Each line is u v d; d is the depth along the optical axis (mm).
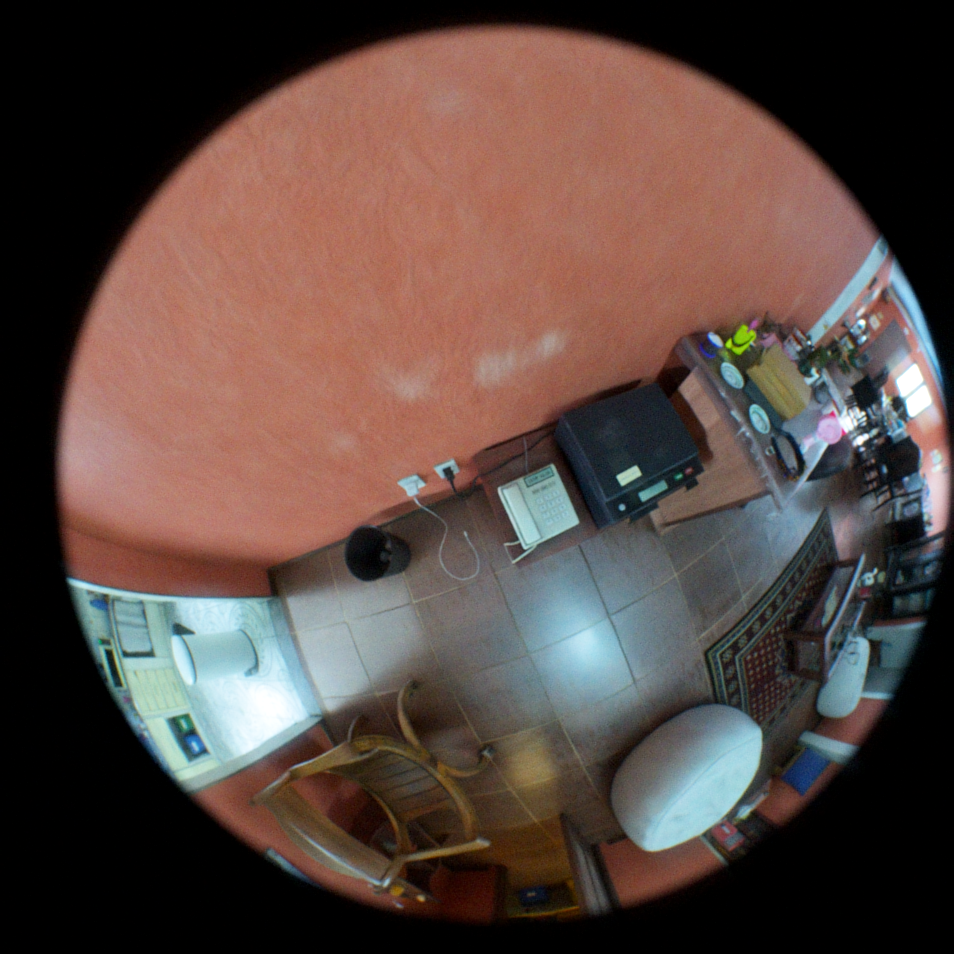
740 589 1088
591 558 1209
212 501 443
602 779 772
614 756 832
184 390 198
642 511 769
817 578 998
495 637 1107
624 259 358
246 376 273
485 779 816
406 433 645
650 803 407
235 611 1088
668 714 894
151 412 160
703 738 572
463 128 112
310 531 940
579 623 1113
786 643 894
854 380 1786
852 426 1435
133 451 155
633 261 365
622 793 573
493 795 765
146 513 265
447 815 680
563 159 169
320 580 1190
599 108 84
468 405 647
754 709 766
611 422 742
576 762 840
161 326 98
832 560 1011
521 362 568
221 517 522
